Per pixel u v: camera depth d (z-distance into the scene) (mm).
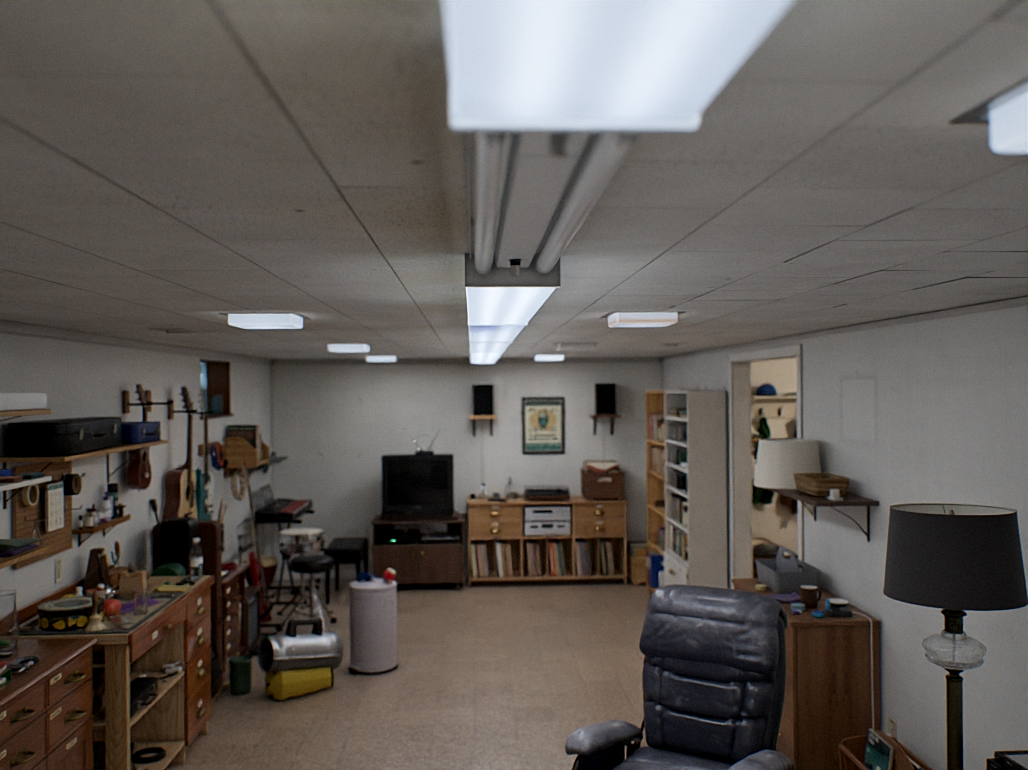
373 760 4561
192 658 4626
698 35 592
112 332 4598
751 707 3296
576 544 8590
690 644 3447
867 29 763
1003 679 3244
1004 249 2009
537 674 5911
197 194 1380
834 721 4199
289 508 7983
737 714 3310
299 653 5499
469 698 5463
